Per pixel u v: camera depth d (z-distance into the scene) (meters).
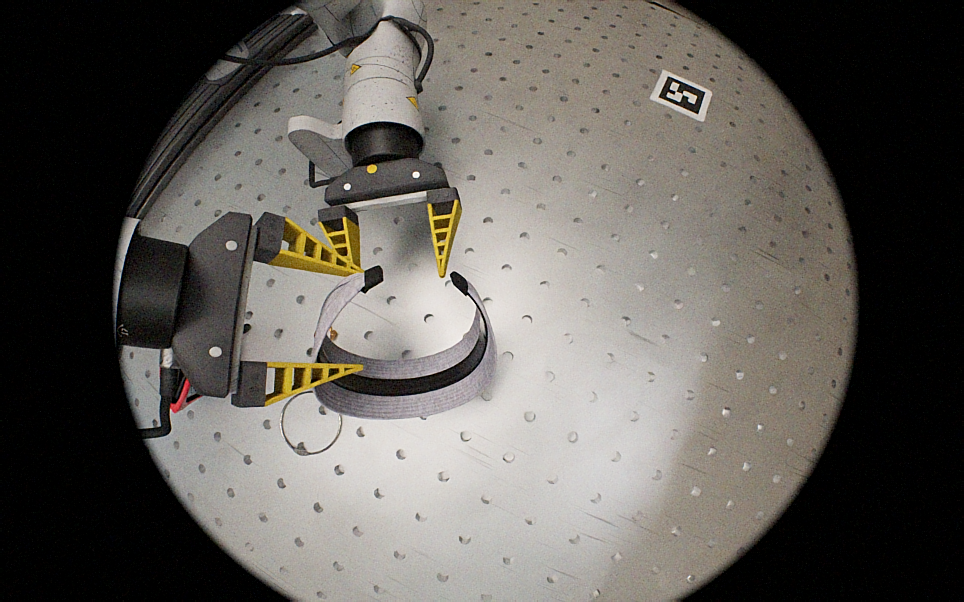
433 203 0.263
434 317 0.378
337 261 0.220
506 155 0.438
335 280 0.393
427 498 0.326
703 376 0.355
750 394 0.348
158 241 0.132
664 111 0.460
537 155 0.437
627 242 0.401
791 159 0.439
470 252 0.413
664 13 0.543
